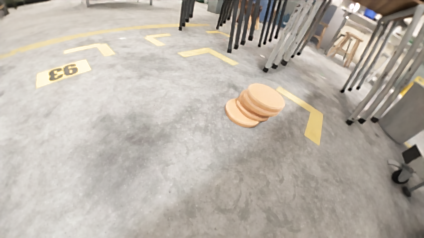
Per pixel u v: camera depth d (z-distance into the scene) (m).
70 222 0.123
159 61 0.465
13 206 0.102
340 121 0.443
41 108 0.222
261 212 0.188
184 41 0.679
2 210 0.091
